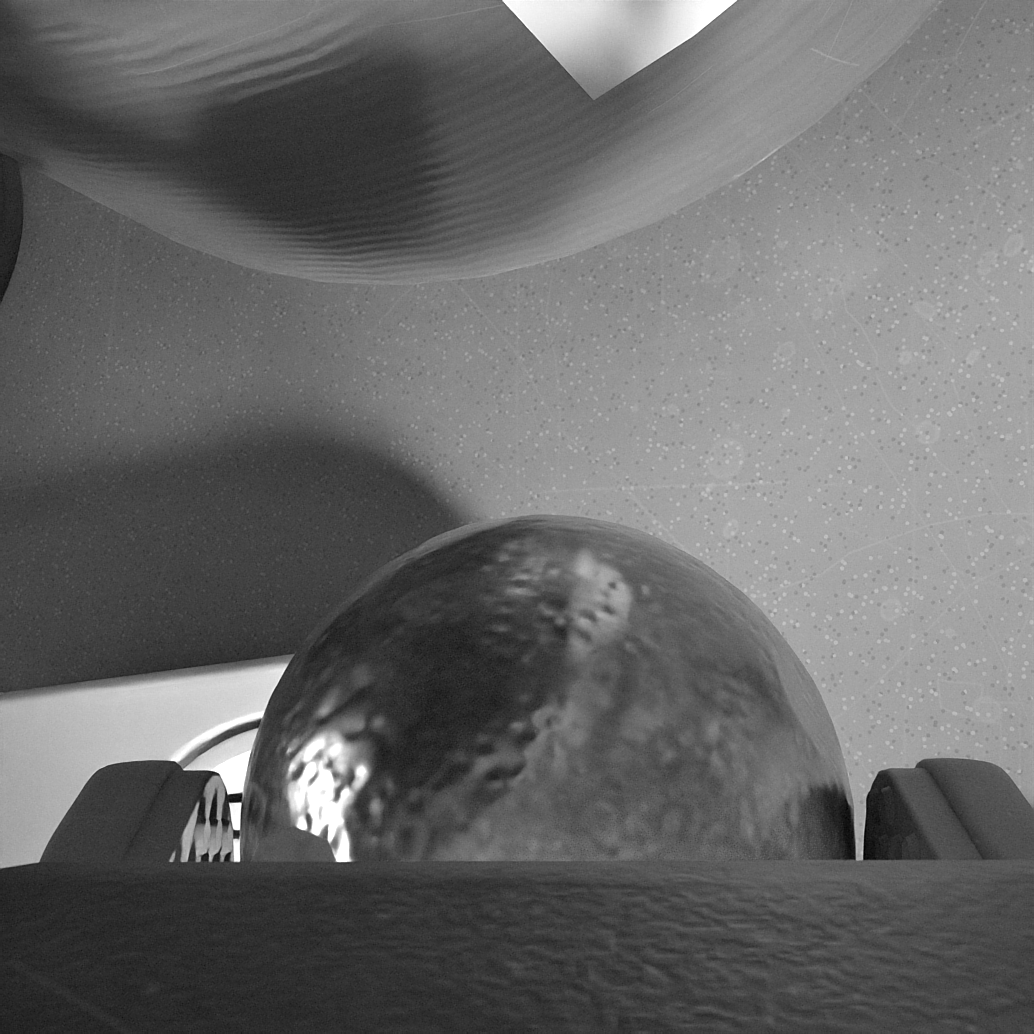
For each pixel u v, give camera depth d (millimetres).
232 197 202
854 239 243
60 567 295
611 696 113
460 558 126
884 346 239
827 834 121
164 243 298
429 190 200
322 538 273
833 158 247
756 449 244
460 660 115
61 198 310
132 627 287
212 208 208
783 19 190
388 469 270
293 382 281
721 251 252
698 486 247
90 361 300
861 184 244
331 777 113
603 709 112
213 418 287
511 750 109
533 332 263
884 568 234
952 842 112
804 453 241
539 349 262
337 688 118
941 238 238
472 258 225
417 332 272
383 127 181
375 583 128
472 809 107
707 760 113
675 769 111
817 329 243
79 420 299
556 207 211
